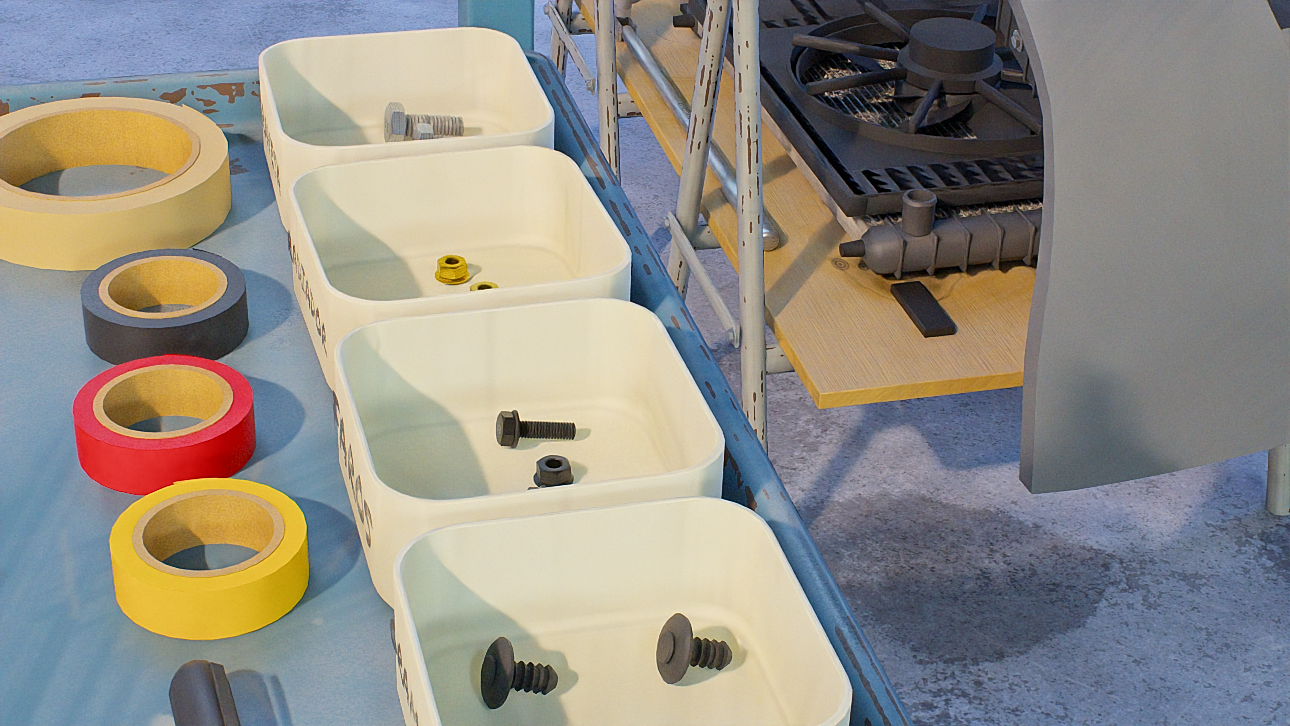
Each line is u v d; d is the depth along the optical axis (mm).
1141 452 1781
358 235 799
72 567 647
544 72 913
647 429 713
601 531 608
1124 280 1707
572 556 610
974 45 2348
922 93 2362
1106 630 2130
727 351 2561
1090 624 2138
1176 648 2110
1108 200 1690
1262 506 2323
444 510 605
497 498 608
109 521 668
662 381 694
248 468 695
